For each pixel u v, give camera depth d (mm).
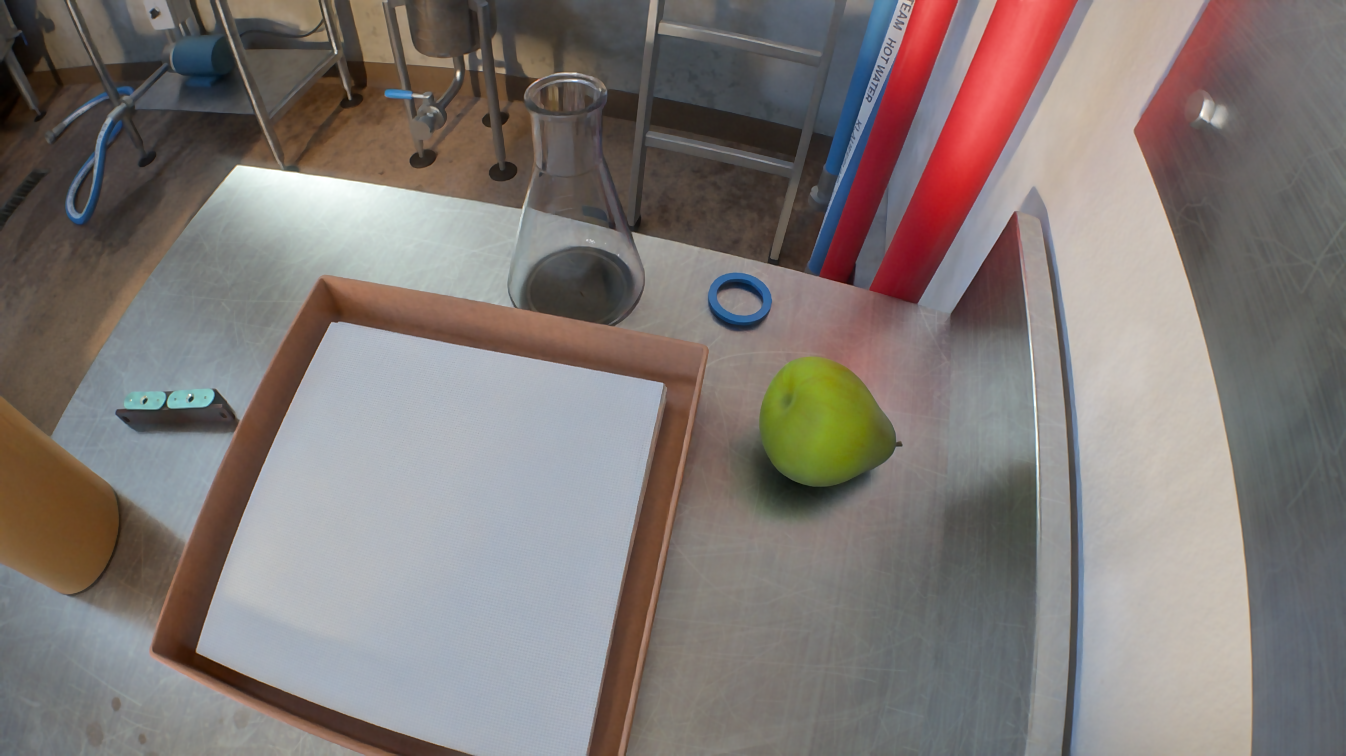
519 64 1759
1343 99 106
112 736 234
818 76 1218
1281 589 115
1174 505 192
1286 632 109
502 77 1804
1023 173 402
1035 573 235
